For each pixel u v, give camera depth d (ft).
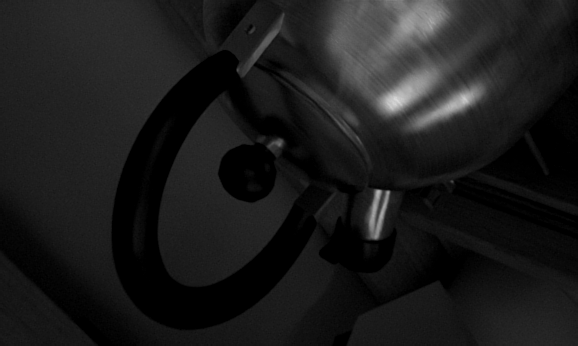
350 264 1.964
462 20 1.509
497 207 2.664
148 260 1.492
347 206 1.954
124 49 2.599
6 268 1.816
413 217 2.760
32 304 1.860
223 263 2.910
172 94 1.472
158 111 1.464
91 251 2.628
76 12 2.498
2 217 2.456
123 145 2.640
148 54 2.646
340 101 1.552
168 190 2.751
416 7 1.498
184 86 1.475
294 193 3.041
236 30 1.554
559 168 2.343
